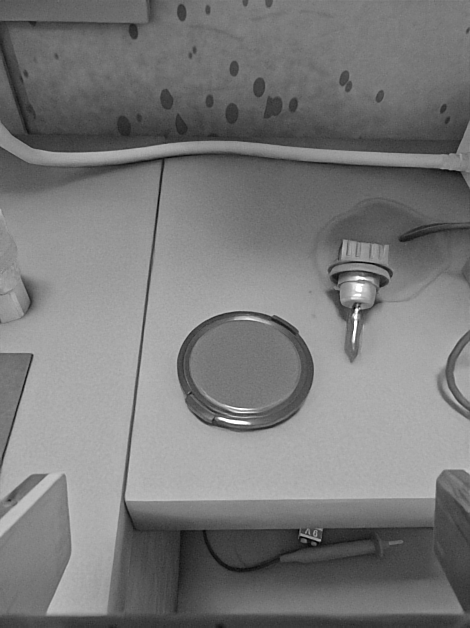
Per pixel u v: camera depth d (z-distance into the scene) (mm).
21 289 246
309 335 248
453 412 222
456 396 216
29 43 320
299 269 279
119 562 188
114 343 242
